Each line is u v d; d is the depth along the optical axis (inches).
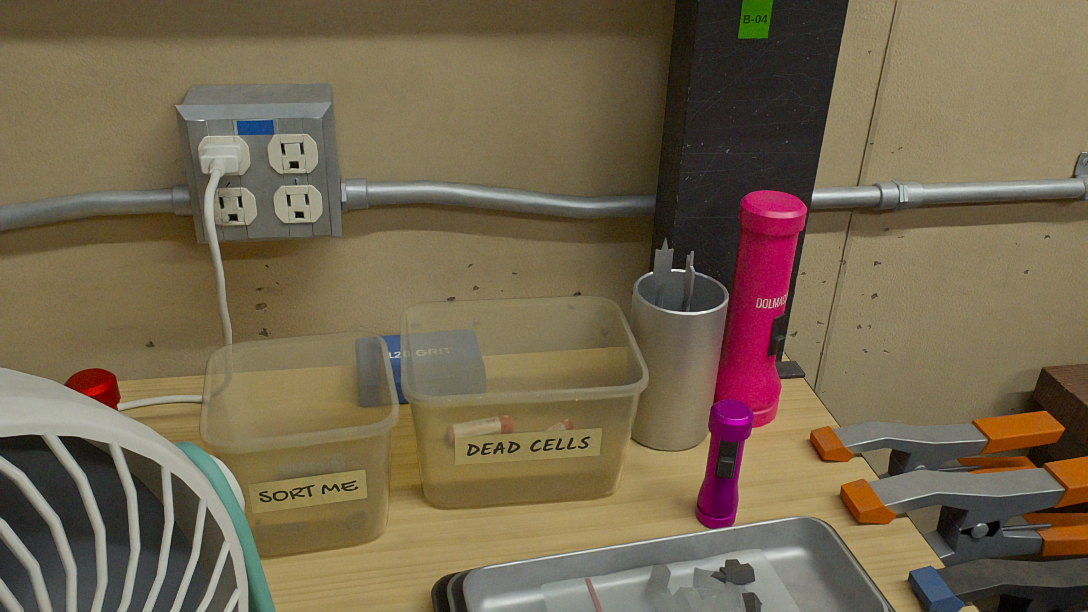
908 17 29.67
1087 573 23.09
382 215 29.69
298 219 26.52
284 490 21.74
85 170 27.31
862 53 29.98
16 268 28.36
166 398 28.32
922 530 41.78
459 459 23.64
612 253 31.91
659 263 25.95
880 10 29.38
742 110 26.76
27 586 13.18
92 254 28.58
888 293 34.91
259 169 25.65
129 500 12.36
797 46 26.12
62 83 26.03
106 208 27.20
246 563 15.15
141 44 25.91
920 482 25.11
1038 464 38.71
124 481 12.28
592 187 30.56
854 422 37.80
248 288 30.08
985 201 33.03
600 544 23.81
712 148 27.18
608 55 28.49
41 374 30.23
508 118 28.89
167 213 28.38
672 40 27.26
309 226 26.73
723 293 26.18
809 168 28.09
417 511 24.64
